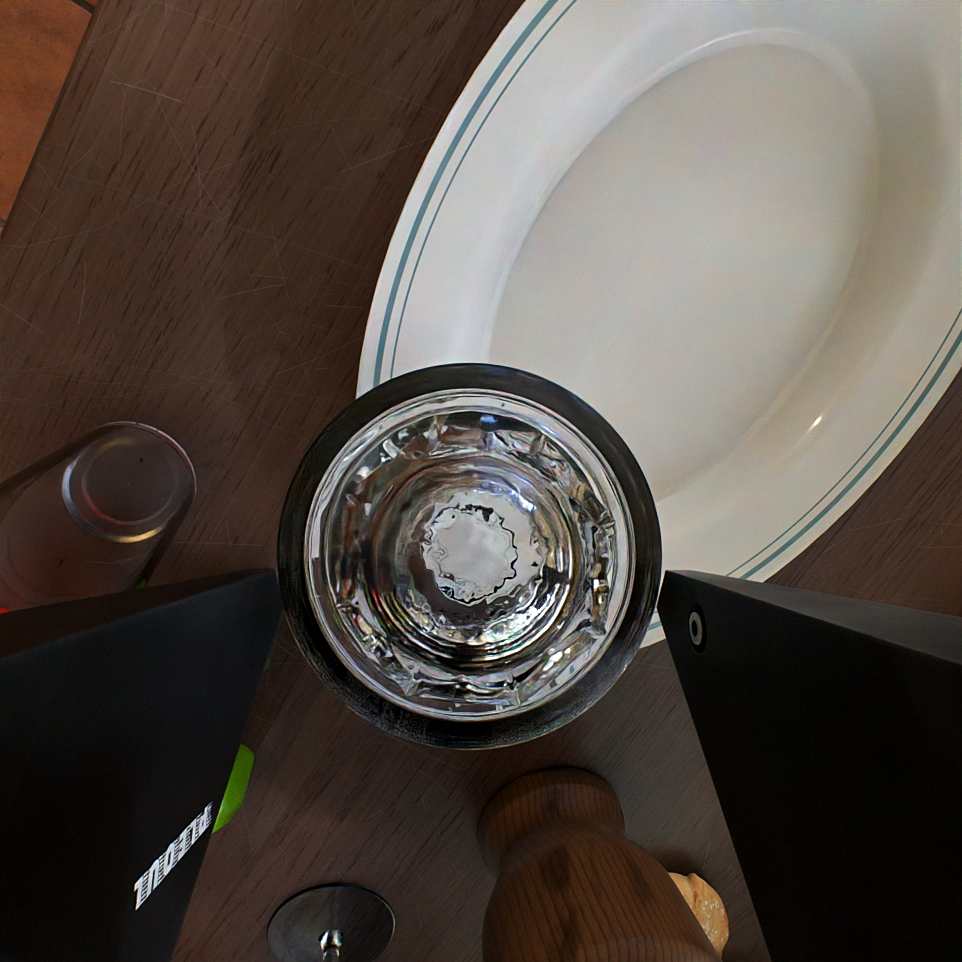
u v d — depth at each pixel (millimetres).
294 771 321
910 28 224
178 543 273
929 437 304
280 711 308
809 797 73
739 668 92
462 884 363
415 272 222
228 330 246
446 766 333
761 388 279
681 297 260
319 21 217
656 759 351
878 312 261
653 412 276
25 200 223
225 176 229
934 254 249
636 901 261
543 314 255
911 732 56
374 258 245
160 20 211
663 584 128
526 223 242
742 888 396
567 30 204
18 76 819
